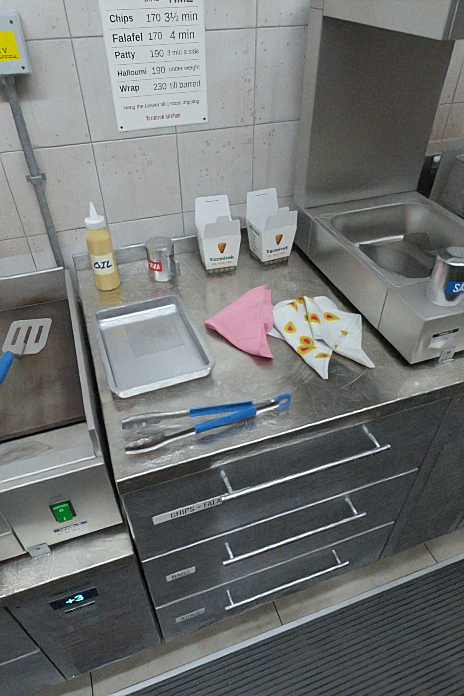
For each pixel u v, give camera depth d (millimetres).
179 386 886
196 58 1017
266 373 911
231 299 1104
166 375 903
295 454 861
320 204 1205
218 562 1040
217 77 1058
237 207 1281
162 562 952
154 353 953
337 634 1366
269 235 1153
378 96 1073
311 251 1201
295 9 1024
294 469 894
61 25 907
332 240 1087
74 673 1164
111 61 969
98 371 919
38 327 1064
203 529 923
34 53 920
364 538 1247
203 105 1083
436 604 1428
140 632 1127
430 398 890
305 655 1326
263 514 968
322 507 1041
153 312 1060
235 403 815
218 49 1023
